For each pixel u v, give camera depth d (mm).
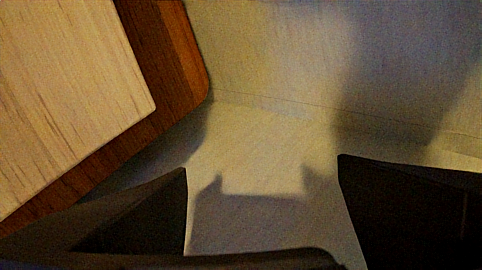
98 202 63
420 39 163
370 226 85
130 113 127
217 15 282
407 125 208
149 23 246
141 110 131
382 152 217
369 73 208
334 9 195
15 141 90
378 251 79
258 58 282
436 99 178
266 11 239
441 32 149
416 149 206
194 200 237
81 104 109
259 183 232
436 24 149
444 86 168
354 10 185
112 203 62
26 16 84
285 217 196
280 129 286
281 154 254
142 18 240
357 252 155
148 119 269
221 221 210
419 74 178
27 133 94
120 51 116
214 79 355
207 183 250
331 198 197
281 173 234
